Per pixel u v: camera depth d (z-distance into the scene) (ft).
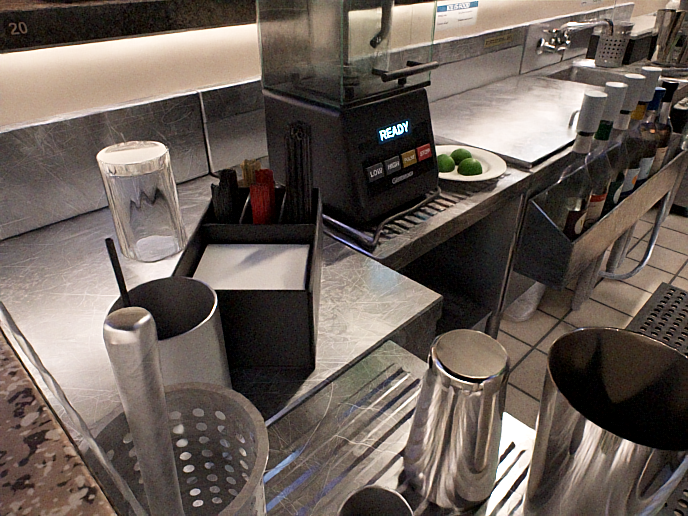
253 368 1.755
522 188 3.231
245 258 1.904
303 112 2.529
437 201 2.872
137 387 0.917
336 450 1.478
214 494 1.260
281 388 1.686
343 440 1.501
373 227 2.610
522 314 5.782
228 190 1.974
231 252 1.940
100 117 2.603
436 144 3.731
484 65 5.015
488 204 2.963
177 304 1.544
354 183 2.474
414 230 2.605
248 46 3.162
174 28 2.659
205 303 1.511
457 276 3.988
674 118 4.816
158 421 0.974
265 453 0.933
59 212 2.641
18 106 2.408
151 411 0.953
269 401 1.639
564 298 6.237
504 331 5.708
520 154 3.415
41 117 2.495
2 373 0.356
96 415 1.588
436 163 2.866
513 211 3.400
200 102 2.988
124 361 0.888
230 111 3.142
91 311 2.030
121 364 0.891
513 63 5.409
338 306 2.064
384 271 2.282
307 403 1.632
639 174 4.138
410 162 2.696
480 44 4.822
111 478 1.028
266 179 2.082
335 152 2.473
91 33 2.390
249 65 3.220
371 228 2.602
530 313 5.823
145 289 1.475
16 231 2.528
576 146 3.153
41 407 0.331
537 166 3.347
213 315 1.355
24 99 2.414
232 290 1.576
